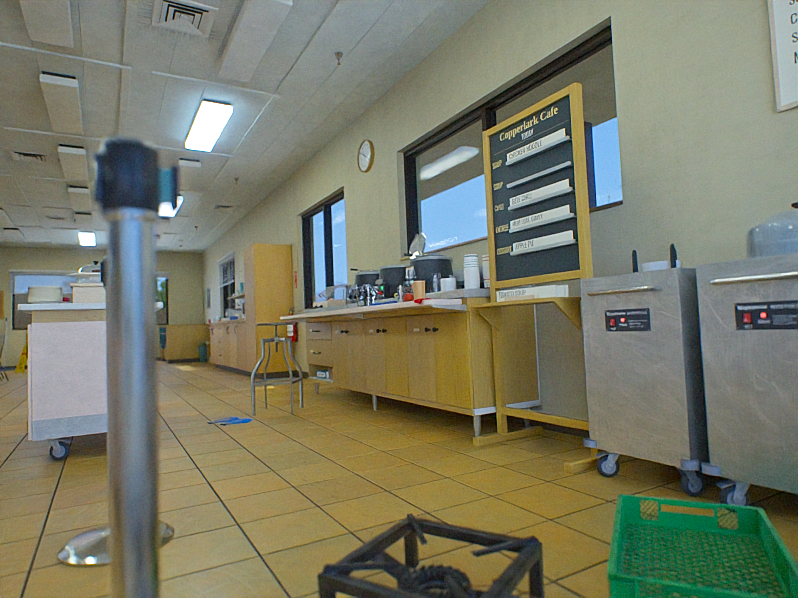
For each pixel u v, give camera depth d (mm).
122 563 686
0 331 12355
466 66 3956
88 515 2029
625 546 1550
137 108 5221
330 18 3801
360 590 1122
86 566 1565
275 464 2683
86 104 5085
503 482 2230
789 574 1242
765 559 1433
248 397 5452
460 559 1521
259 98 5108
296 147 6536
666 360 1954
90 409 2993
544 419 2694
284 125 5808
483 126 3905
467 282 3190
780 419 1626
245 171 7418
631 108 2726
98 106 5139
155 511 715
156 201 739
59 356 2936
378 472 2460
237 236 10798
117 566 687
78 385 2972
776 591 1267
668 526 1677
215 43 4105
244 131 5935
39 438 2864
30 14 3485
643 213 2671
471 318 3060
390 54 4385
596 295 2172
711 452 1812
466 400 3066
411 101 4665
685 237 2479
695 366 1932
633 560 1454
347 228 5918
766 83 2170
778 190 2136
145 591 694
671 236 2540
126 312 704
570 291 3094
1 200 8418
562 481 2210
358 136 5640
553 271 2650
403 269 4058
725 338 1767
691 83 2447
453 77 4104
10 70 4386
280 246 7578
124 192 706
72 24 3781
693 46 2437
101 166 715
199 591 1395
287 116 5566
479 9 3800
